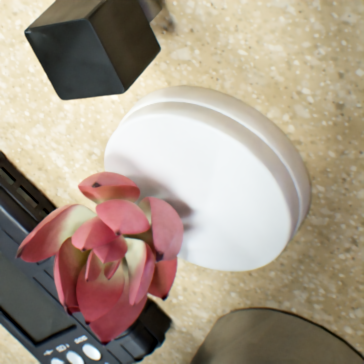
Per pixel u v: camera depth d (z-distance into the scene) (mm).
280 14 314
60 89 330
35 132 412
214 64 340
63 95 331
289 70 325
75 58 318
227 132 333
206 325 427
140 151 359
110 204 349
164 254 343
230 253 365
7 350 531
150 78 360
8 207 422
